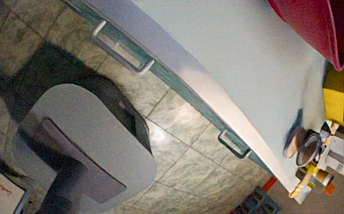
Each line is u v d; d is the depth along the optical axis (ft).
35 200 2.089
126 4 0.275
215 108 0.420
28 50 1.426
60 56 1.641
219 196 3.578
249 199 4.089
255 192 4.090
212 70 0.383
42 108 0.953
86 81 1.334
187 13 0.319
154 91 2.188
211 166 3.027
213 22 0.343
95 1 0.252
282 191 3.611
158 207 3.028
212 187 3.314
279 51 0.438
